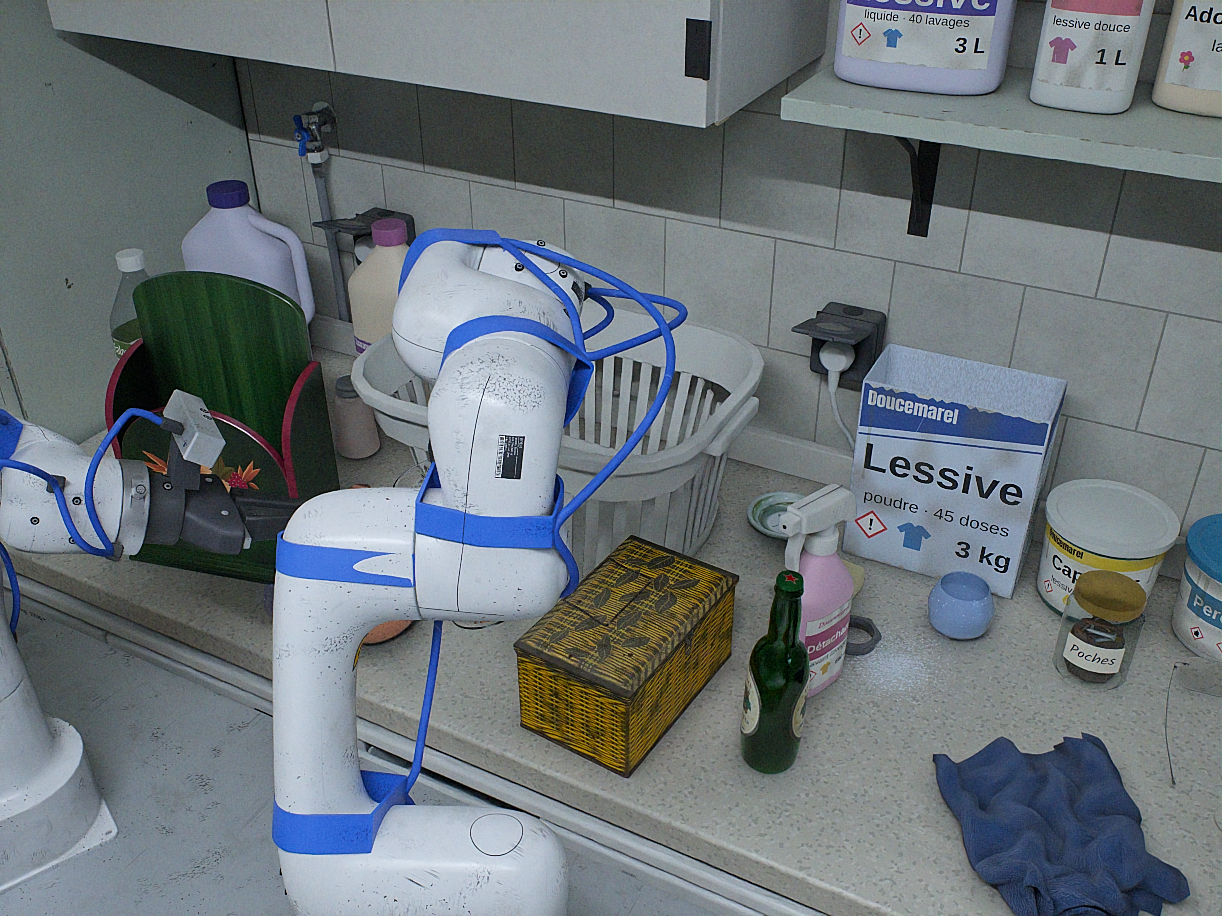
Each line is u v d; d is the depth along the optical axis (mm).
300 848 697
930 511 1340
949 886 1024
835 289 1451
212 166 1750
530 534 670
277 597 695
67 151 1526
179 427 939
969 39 1108
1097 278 1295
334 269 1804
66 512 887
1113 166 1028
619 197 1533
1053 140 1041
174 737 1166
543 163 1563
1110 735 1172
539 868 707
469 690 1229
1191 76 1069
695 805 1100
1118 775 1076
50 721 1082
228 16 1285
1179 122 1067
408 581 682
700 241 1508
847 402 1520
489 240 849
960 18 1100
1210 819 1084
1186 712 1198
